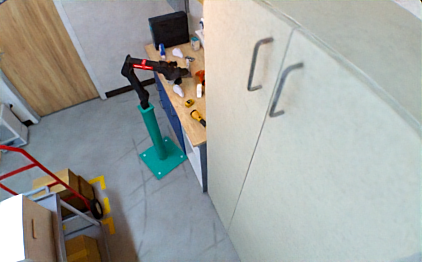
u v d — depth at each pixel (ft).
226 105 2.600
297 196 1.805
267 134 1.921
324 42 1.110
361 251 1.254
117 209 6.557
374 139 0.957
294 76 1.338
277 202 2.219
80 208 6.420
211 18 2.131
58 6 5.960
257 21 1.475
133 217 6.419
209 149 4.309
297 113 1.440
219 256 5.788
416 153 0.777
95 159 7.603
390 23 1.304
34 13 5.956
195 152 5.860
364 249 1.224
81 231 5.698
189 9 6.407
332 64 1.041
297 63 1.225
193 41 6.193
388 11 1.431
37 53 6.911
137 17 7.411
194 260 5.731
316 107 1.256
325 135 1.264
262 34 1.480
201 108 5.029
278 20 1.280
